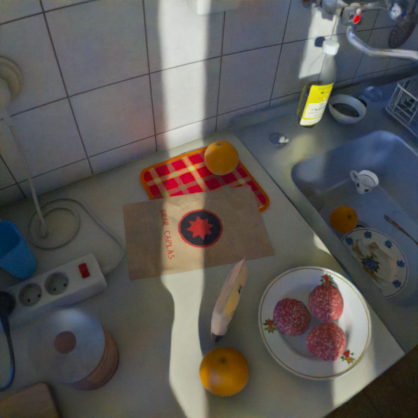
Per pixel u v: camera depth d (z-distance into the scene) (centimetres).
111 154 67.8
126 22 48.1
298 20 62.7
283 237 61.1
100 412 42.8
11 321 47.1
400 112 87.1
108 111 59.4
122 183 68.0
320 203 86.0
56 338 38.7
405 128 82.9
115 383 45.4
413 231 81.1
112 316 51.6
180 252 58.5
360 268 57.3
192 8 48.9
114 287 54.6
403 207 84.4
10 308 46.8
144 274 56.0
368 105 87.0
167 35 53.1
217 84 66.7
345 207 77.4
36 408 40.9
